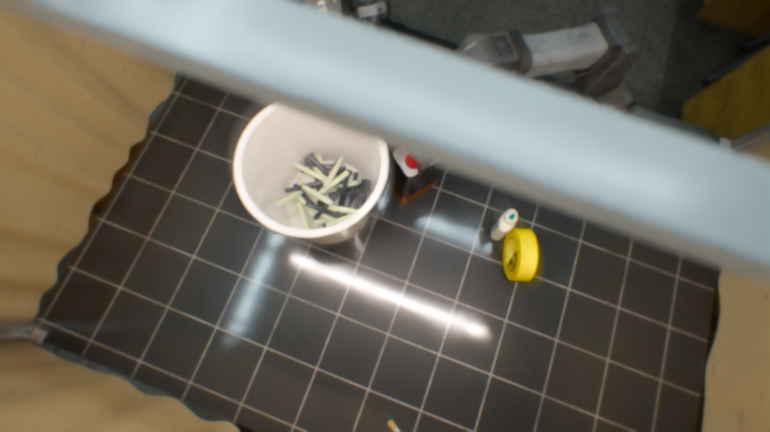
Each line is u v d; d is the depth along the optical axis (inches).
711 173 4.83
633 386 32.91
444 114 4.94
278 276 34.55
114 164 36.01
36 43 25.65
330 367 32.66
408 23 80.86
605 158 4.85
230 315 33.55
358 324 33.66
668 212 4.68
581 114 5.00
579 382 32.88
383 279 34.75
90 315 33.22
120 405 28.23
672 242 4.93
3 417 21.13
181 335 33.00
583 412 32.26
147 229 35.34
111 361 32.30
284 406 31.76
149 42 5.15
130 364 32.28
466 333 33.70
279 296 34.09
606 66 23.17
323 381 32.35
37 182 29.83
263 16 5.27
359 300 34.20
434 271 35.06
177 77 75.95
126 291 33.83
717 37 82.22
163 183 36.55
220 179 36.81
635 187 4.75
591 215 5.08
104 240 34.96
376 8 24.39
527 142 4.87
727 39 82.16
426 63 5.14
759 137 35.19
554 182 4.74
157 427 26.84
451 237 35.94
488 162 4.82
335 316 33.78
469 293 34.63
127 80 34.21
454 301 34.40
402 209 36.52
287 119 29.39
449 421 31.81
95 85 30.97
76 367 31.41
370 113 4.92
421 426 31.65
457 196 37.02
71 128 30.29
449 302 34.37
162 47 5.14
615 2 83.93
